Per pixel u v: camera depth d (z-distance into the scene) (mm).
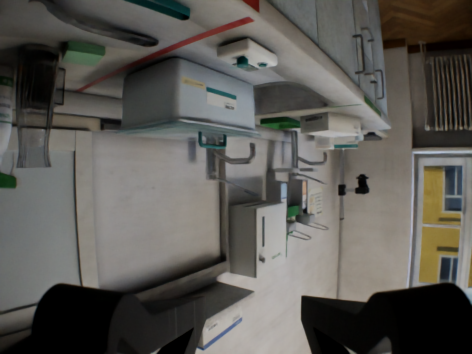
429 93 2520
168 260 1108
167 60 584
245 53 510
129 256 963
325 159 1674
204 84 638
